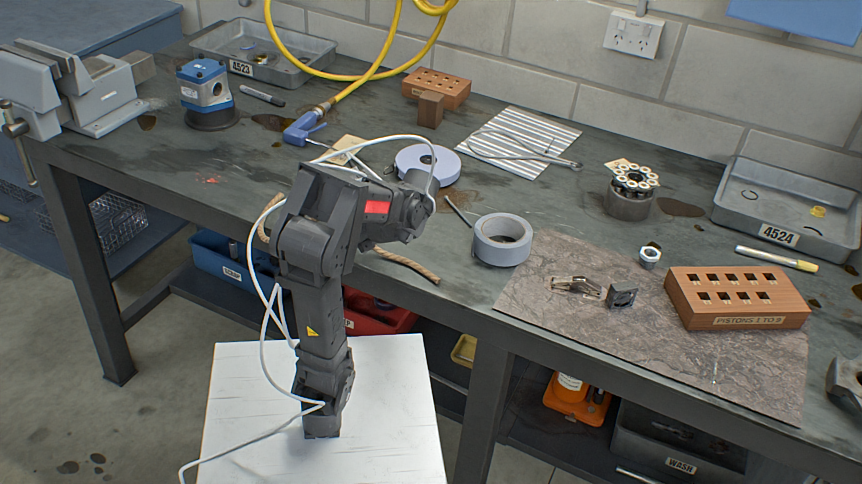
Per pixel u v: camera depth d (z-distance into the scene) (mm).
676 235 1414
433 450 1060
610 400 1920
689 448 1842
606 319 1209
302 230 825
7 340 2249
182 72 1536
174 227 2491
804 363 1157
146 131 1594
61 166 1591
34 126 1455
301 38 1949
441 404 1906
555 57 1703
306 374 1009
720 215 1435
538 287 1261
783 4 1313
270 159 1536
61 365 2185
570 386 1858
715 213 1441
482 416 1399
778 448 1090
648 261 1308
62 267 2296
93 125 1566
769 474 1364
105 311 1965
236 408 1097
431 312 1287
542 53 1712
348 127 1663
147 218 2521
